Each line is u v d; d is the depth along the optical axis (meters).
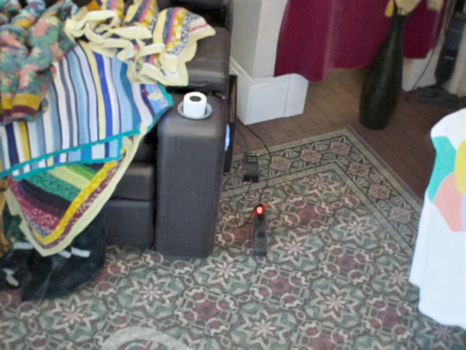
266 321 2.352
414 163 3.133
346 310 2.421
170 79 2.252
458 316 1.838
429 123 3.404
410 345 2.317
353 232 2.734
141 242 2.423
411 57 3.385
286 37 3.025
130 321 2.290
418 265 2.034
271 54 3.055
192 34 2.400
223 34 2.464
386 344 2.314
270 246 2.632
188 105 2.160
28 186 2.112
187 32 2.332
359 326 2.368
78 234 2.373
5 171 2.082
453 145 1.781
